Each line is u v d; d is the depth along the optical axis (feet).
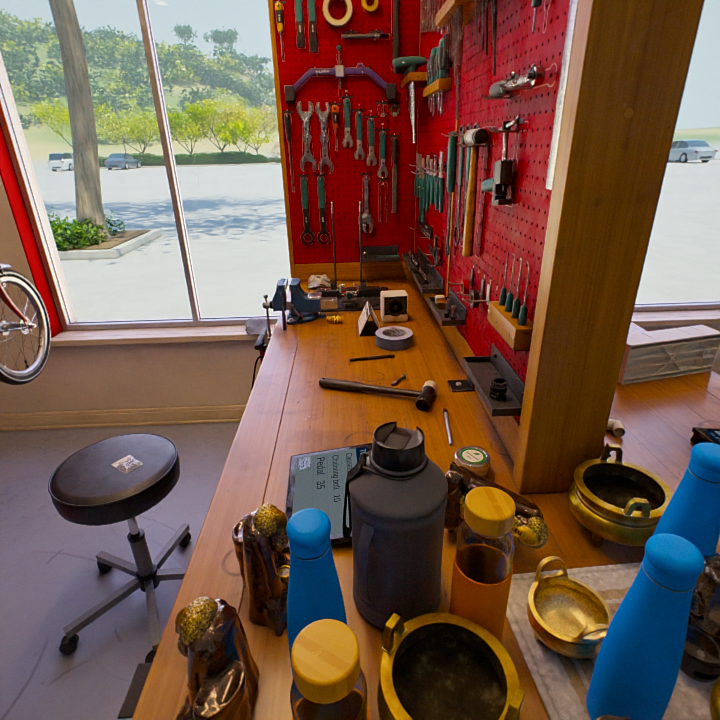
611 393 2.616
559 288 2.353
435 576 2.056
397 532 1.848
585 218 2.215
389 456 1.831
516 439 3.102
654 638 1.453
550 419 2.672
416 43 6.271
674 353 4.172
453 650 1.879
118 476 4.547
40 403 8.875
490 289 3.575
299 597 1.604
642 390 4.055
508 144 3.096
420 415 3.763
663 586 1.403
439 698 1.758
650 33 1.918
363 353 4.909
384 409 3.860
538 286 2.693
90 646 5.041
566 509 2.768
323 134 6.646
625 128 2.061
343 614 1.716
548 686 1.859
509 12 2.996
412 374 4.436
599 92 2.000
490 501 1.729
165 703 1.846
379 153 6.811
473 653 1.850
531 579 2.315
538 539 2.221
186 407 8.995
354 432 3.561
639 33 1.917
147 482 4.493
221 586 2.334
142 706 1.838
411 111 5.866
